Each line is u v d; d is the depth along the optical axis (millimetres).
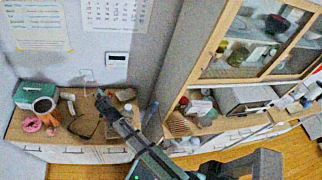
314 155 1608
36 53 836
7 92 827
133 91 1144
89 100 1031
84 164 1366
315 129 1750
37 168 1064
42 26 717
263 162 483
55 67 935
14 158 796
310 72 779
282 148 1699
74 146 816
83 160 1162
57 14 684
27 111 883
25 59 857
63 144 783
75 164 1348
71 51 857
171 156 1437
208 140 1154
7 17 647
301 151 1662
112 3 681
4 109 783
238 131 1040
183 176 586
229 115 1020
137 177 1153
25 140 748
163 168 599
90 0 657
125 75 1062
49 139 786
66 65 934
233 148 1681
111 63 936
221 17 439
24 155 919
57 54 862
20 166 839
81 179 1249
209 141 1139
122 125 729
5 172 674
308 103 1138
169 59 874
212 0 478
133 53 924
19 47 786
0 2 587
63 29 748
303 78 821
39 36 756
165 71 935
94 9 691
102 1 668
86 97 1045
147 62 992
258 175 451
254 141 1695
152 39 864
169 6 728
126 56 911
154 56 960
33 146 805
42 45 800
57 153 945
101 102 798
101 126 907
